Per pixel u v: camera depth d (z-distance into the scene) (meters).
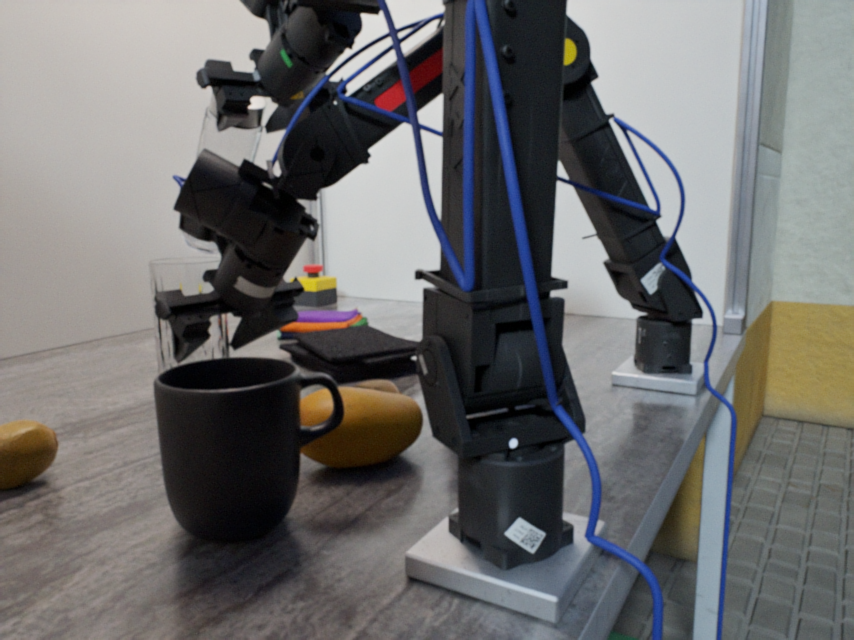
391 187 1.344
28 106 0.915
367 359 0.779
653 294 0.704
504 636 0.323
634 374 0.735
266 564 0.390
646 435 0.590
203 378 0.449
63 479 0.513
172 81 1.112
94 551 0.407
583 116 0.653
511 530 0.355
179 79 1.124
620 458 0.540
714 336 0.704
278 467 0.402
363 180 1.376
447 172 0.362
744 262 1.011
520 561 0.358
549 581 0.343
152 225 1.100
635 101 1.082
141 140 1.070
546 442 0.378
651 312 0.743
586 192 0.692
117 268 1.051
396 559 0.394
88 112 0.990
